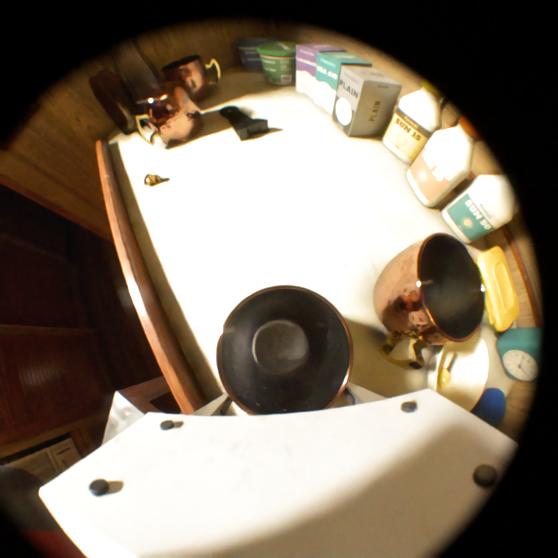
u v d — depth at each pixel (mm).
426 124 106
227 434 63
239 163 232
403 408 51
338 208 205
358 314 196
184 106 190
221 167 237
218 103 252
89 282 1334
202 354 224
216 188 235
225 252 227
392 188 191
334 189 207
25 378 597
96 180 411
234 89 250
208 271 229
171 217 244
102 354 1216
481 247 157
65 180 341
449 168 107
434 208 177
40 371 699
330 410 67
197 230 235
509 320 109
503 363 133
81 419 816
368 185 198
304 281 209
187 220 239
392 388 183
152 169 261
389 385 184
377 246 195
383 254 193
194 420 76
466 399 140
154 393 512
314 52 120
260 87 240
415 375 178
